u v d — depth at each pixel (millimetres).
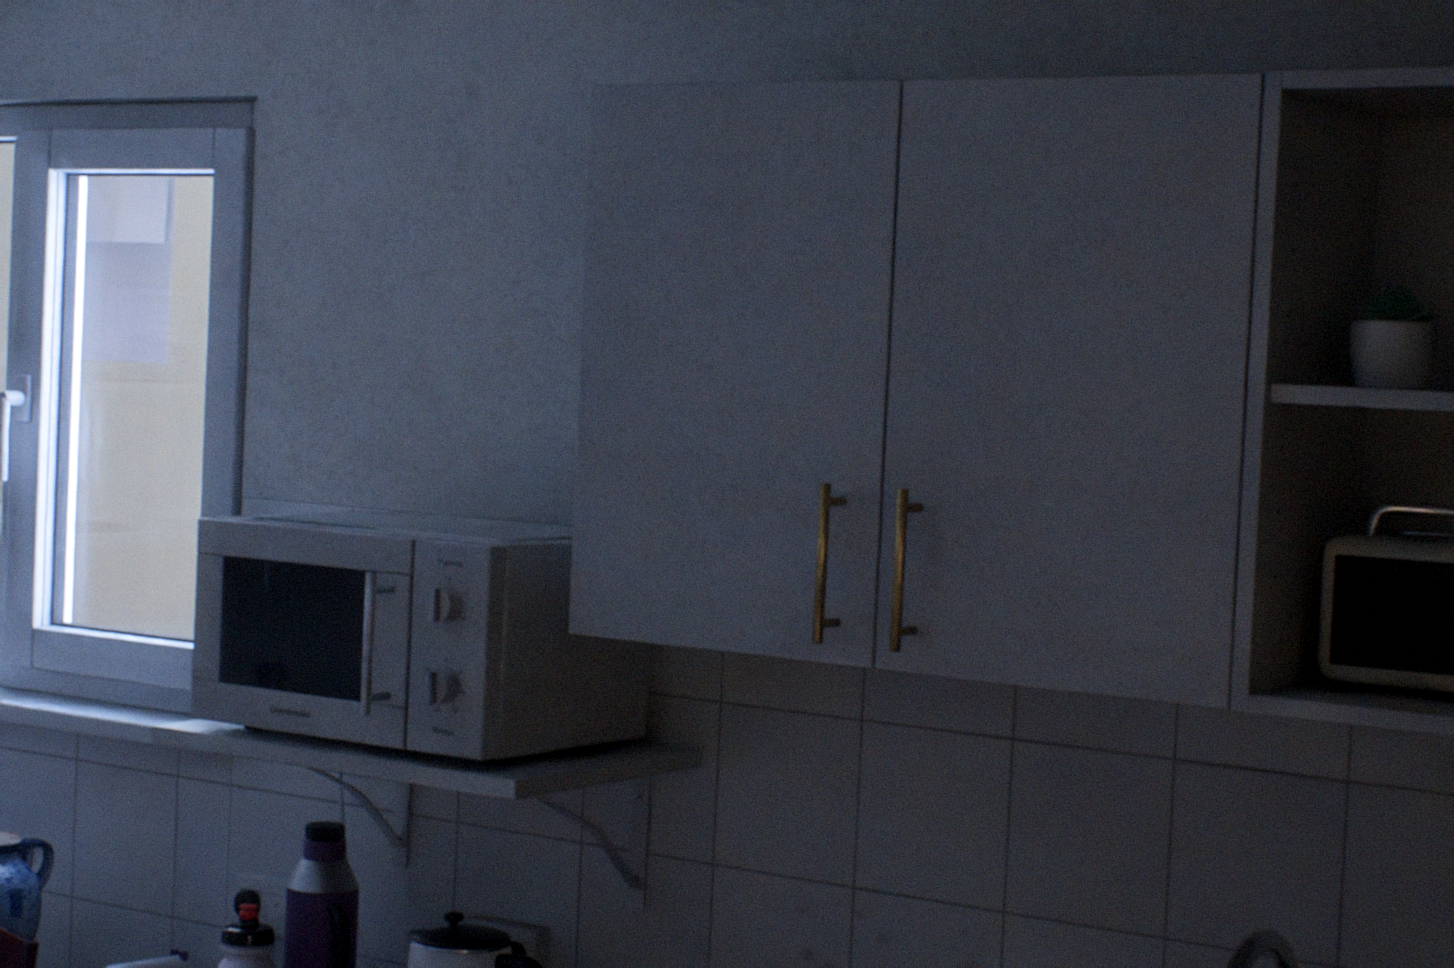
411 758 3210
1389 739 2927
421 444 3638
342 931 3447
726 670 3381
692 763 3378
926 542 2872
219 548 3330
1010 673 2821
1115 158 2751
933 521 2867
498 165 3563
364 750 3256
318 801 3742
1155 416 2730
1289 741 2987
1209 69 3029
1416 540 2703
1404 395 2605
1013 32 3159
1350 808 2951
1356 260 2853
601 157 3092
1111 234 2754
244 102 3862
